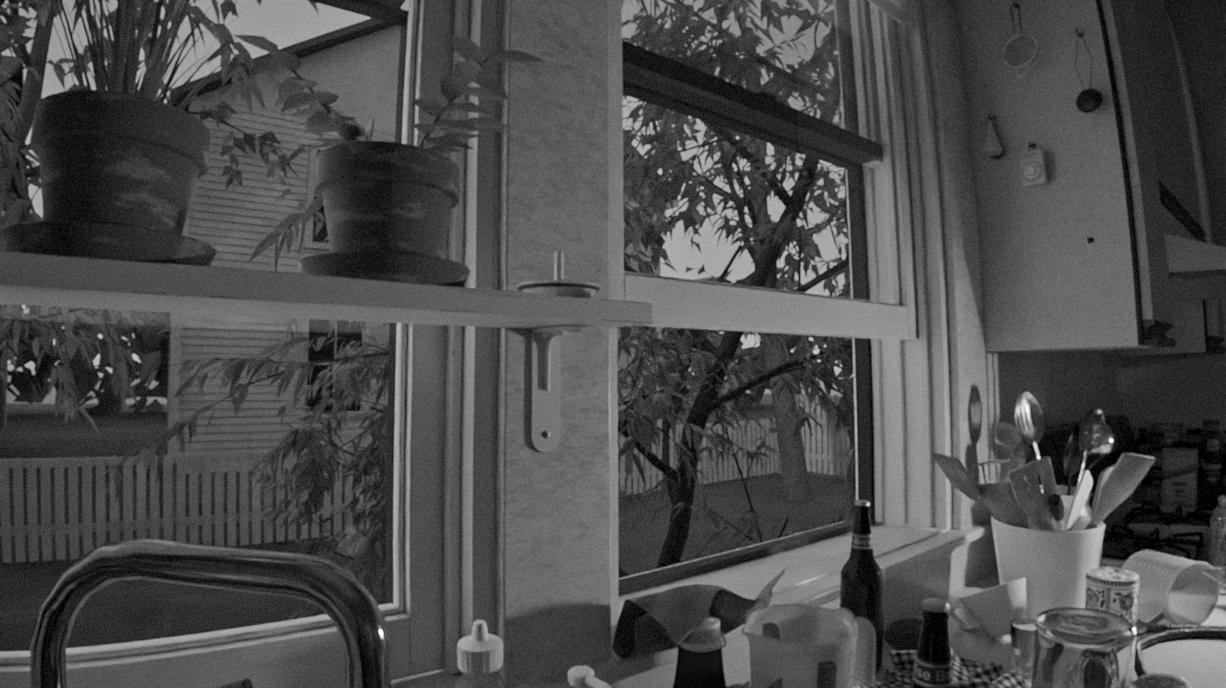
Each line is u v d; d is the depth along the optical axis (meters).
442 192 0.477
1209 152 1.806
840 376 2.836
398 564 0.621
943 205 1.226
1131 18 1.211
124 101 0.344
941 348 1.196
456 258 0.645
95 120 0.335
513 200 0.637
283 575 0.293
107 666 0.455
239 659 0.516
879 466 1.277
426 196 0.463
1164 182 1.219
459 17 0.667
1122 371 2.026
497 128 0.594
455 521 0.625
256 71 0.441
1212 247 1.115
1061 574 0.914
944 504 1.172
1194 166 1.592
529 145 0.652
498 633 0.605
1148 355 1.917
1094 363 1.816
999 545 1.001
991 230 1.271
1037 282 1.192
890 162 1.243
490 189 0.644
